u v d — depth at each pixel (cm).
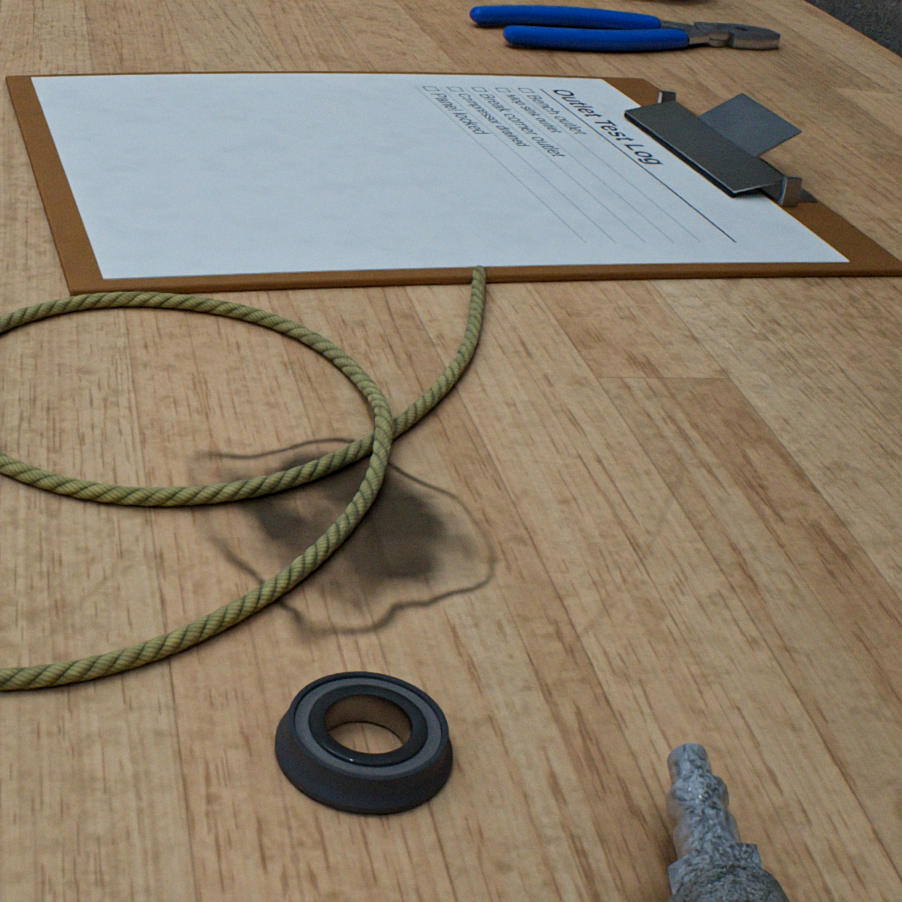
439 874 24.2
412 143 56.5
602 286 45.8
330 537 32.4
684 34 73.7
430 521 33.8
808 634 29.9
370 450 36.1
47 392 39.0
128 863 24.5
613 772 26.3
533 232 48.8
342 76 64.4
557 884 23.9
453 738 27.3
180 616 30.6
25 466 34.8
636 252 47.6
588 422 38.0
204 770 26.6
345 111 59.8
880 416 38.7
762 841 24.5
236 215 49.2
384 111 60.0
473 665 29.2
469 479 35.5
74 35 70.6
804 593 31.2
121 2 76.8
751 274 46.9
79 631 30.1
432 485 35.2
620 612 30.7
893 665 28.8
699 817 22.9
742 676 28.7
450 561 32.4
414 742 26.1
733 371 40.9
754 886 20.6
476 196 51.6
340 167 53.7
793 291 46.2
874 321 44.4
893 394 39.9
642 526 33.7
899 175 58.1
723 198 52.8
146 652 29.0
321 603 31.1
